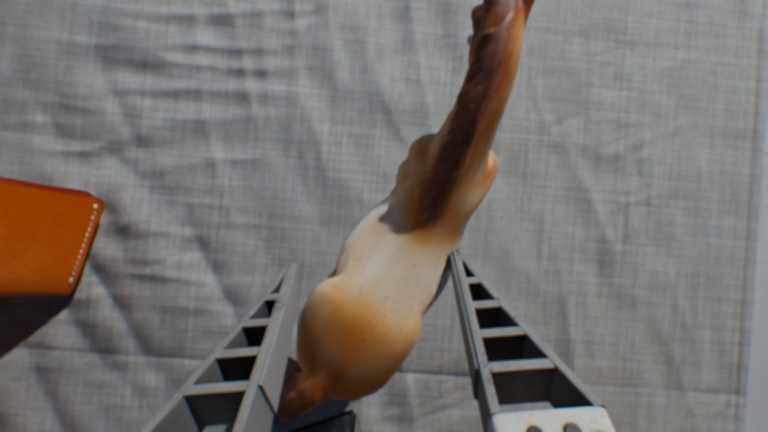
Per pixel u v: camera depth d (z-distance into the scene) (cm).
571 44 29.1
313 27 28.2
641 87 29.3
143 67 27.6
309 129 28.1
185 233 27.6
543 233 28.8
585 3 29.2
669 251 29.2
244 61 27.9
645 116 29.3
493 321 14.4
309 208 28.0
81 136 27.3
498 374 11.8
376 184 28.3
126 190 27.4
